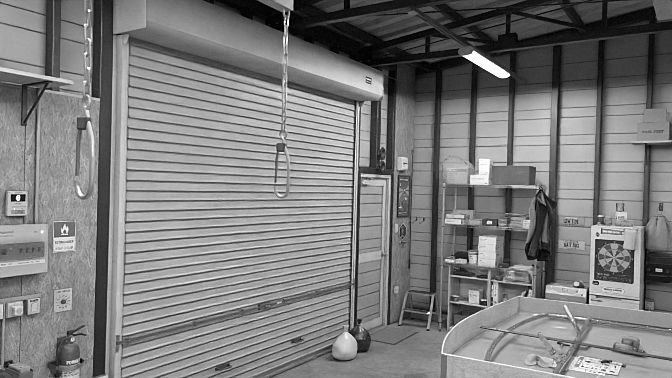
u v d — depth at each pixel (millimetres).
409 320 7683
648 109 6007
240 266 4935
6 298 3295
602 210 6585
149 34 3816
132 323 3989
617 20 6429
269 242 5247
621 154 6479
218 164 4654
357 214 6647
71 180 3621
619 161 6491
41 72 3541
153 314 4150
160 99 4150
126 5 3758
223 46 4253
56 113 3527
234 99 4807
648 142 5961
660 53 6274
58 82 3236
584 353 3496
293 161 5514
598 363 3285
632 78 6425
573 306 4271
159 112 4159
